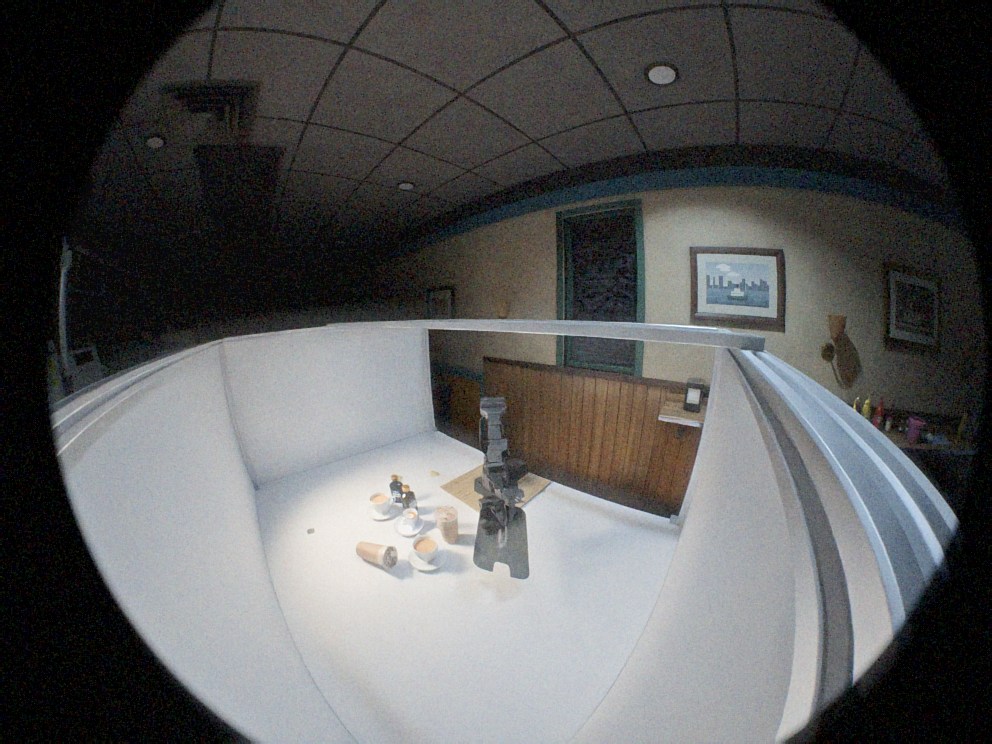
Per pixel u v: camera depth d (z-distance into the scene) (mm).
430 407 1777
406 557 727
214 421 531
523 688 306
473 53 631
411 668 331
